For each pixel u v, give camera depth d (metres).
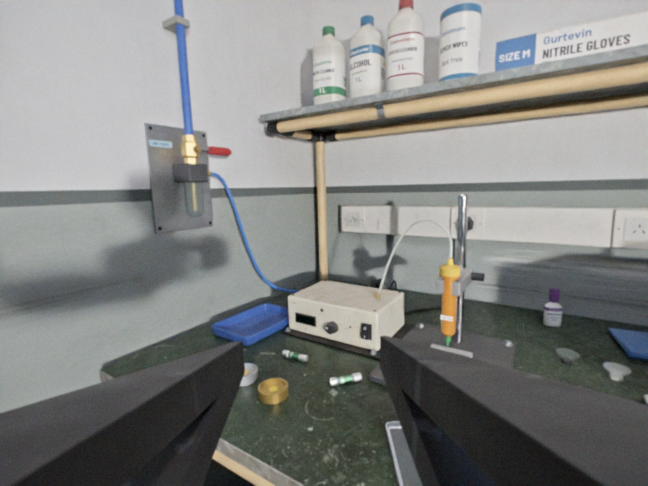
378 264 1.122
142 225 0.696
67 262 0.590
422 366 0.066
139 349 0.707
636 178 0.750
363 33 0.820
